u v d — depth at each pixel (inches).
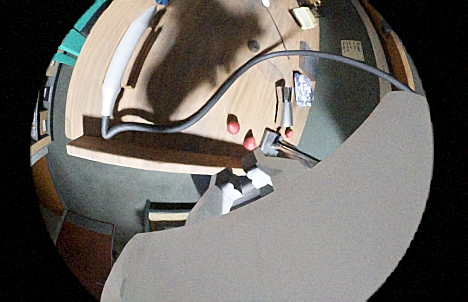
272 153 10.69
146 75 4.06
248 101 7.80
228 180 2.55
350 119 7.89
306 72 9.29
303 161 7.29
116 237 34.07
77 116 2.06
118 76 2.41
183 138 6.56
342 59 2.80
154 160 4.39
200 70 5.43
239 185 3.09
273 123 9.91
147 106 4.79
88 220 19.17
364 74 5.03
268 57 5.98
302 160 7.36
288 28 6.35
